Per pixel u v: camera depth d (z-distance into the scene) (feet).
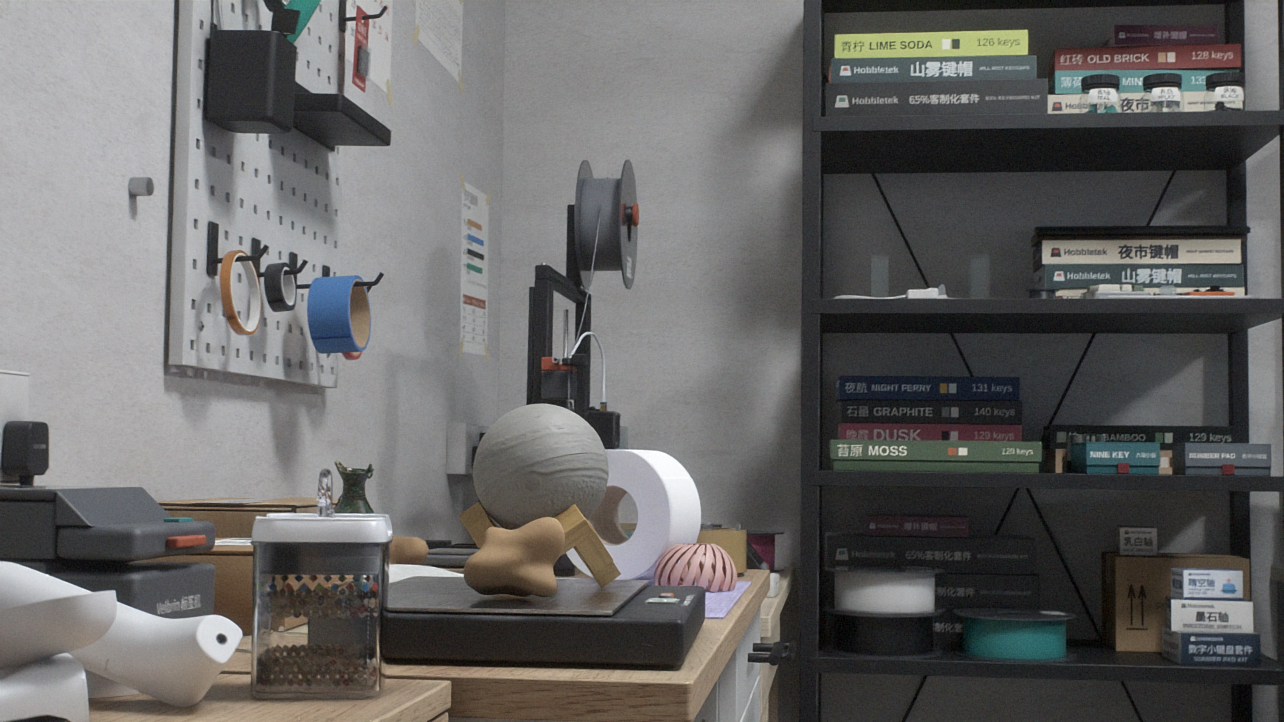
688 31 10.149
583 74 10.214
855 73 8.741
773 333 9.965
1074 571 9.656
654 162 10.123
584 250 7.957
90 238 4.642
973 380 9.289
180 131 5.176
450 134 8.883
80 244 4.581
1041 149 9.083
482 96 9.665
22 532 3.347
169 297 5.188
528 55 10.266
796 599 9.846
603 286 10.113
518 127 10.244
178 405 5.262
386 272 7.650
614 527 5.745
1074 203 9.792
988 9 9.874
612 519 5.755
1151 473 8.463
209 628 2.684
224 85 5.255
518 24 10.287
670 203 10.095
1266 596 9.513
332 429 6.851
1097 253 9.174
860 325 9.312
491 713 3.156
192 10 5.196
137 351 4.954
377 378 7.510
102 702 2.771
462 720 3.195
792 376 9.934
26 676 2.277
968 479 8.446
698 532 5.605
